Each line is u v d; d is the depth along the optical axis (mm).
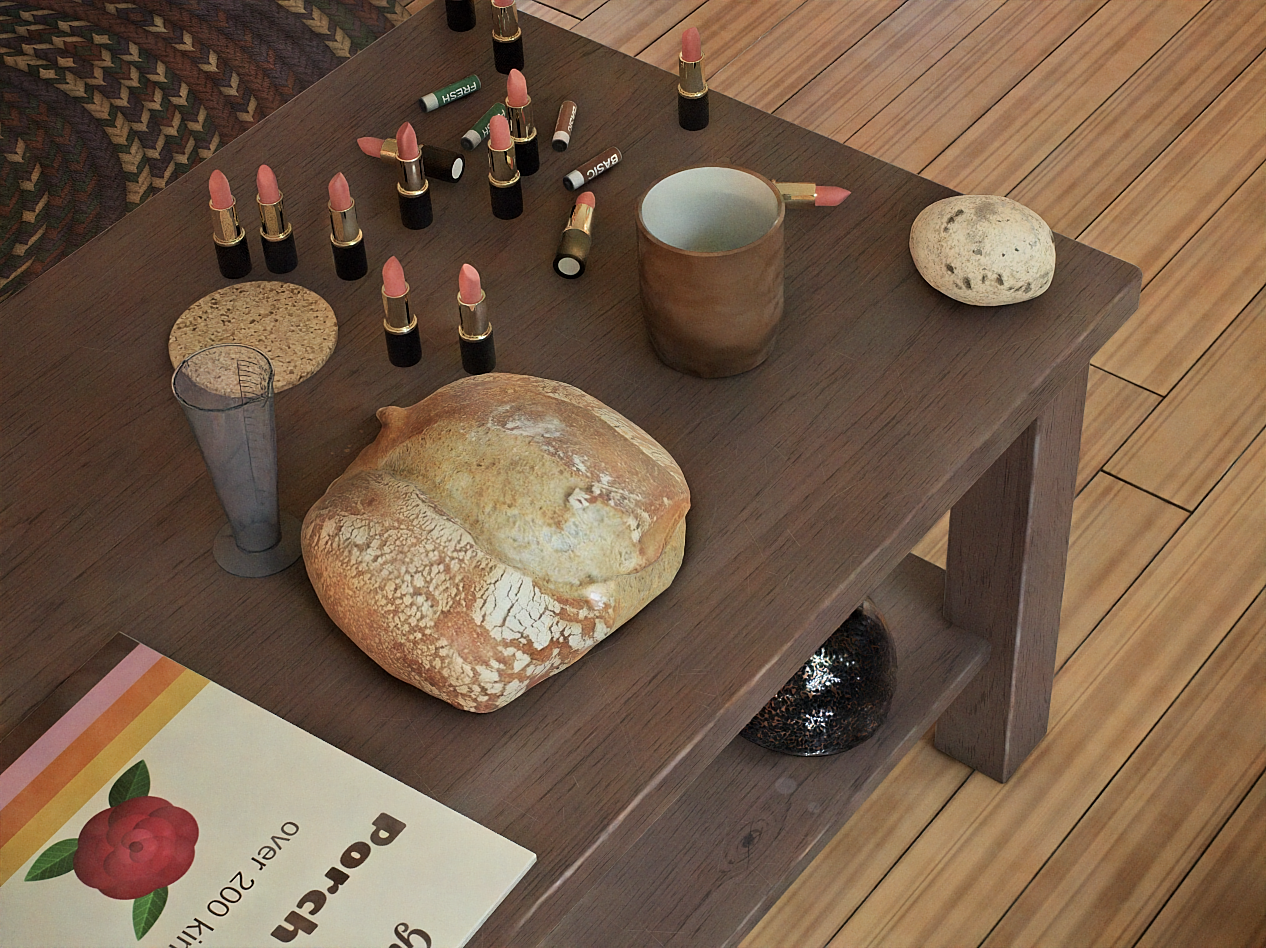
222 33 2414
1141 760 1714
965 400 1361
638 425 1358
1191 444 1942
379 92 1600
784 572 1272
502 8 1573
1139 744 1726
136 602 1277
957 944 1610
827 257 1457
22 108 2337
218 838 1156
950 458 1328
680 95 1540
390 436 1243
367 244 1485
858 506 1304
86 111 2330
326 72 2358
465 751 1194
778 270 1349
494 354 1393
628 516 1201
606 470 1210
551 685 1223
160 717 1212
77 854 1153
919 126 2264
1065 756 1720
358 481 1231
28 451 1364
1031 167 2212
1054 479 1519
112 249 1493
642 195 1352
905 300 1425
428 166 1517
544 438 1209
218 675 1237
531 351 1407
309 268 1471
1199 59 2322
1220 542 1864
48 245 2182
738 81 2329
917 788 1706
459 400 1238
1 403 1395
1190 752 1718
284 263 1463
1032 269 1380
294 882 1135
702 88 1536
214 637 1256
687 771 1199
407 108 1586
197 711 1214
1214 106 2267
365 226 1498
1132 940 1606
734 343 1359
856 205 1492
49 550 1307
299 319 1428
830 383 1376
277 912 1123
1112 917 1620
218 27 2423
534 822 1161
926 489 1311
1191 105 2270
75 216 2211
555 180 1523
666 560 1249
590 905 1476
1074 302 1417
